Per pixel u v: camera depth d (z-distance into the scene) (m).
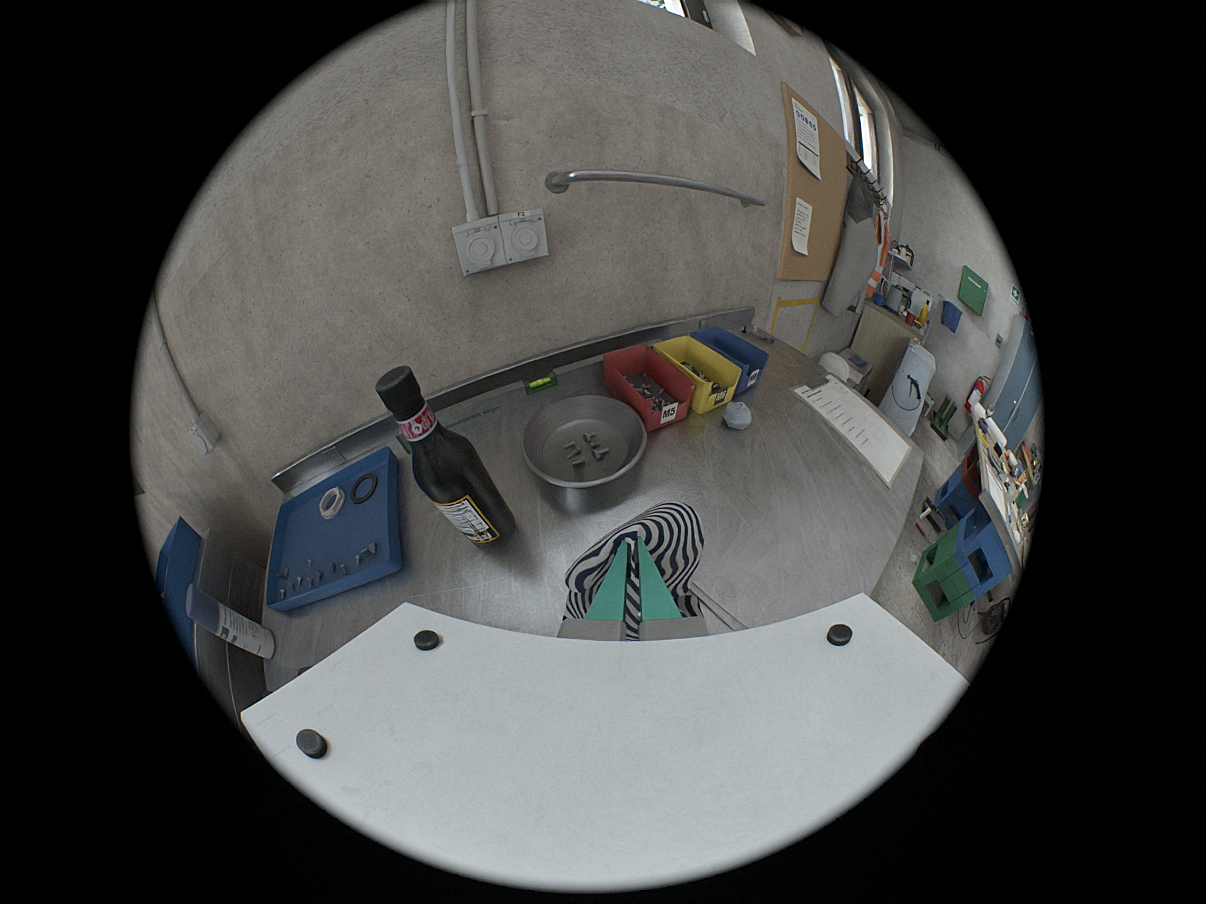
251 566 0.286
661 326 0.624
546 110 0.244
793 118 0.270
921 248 0.804
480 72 0.141
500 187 0.327
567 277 0.493
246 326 0.202
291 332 0.281
